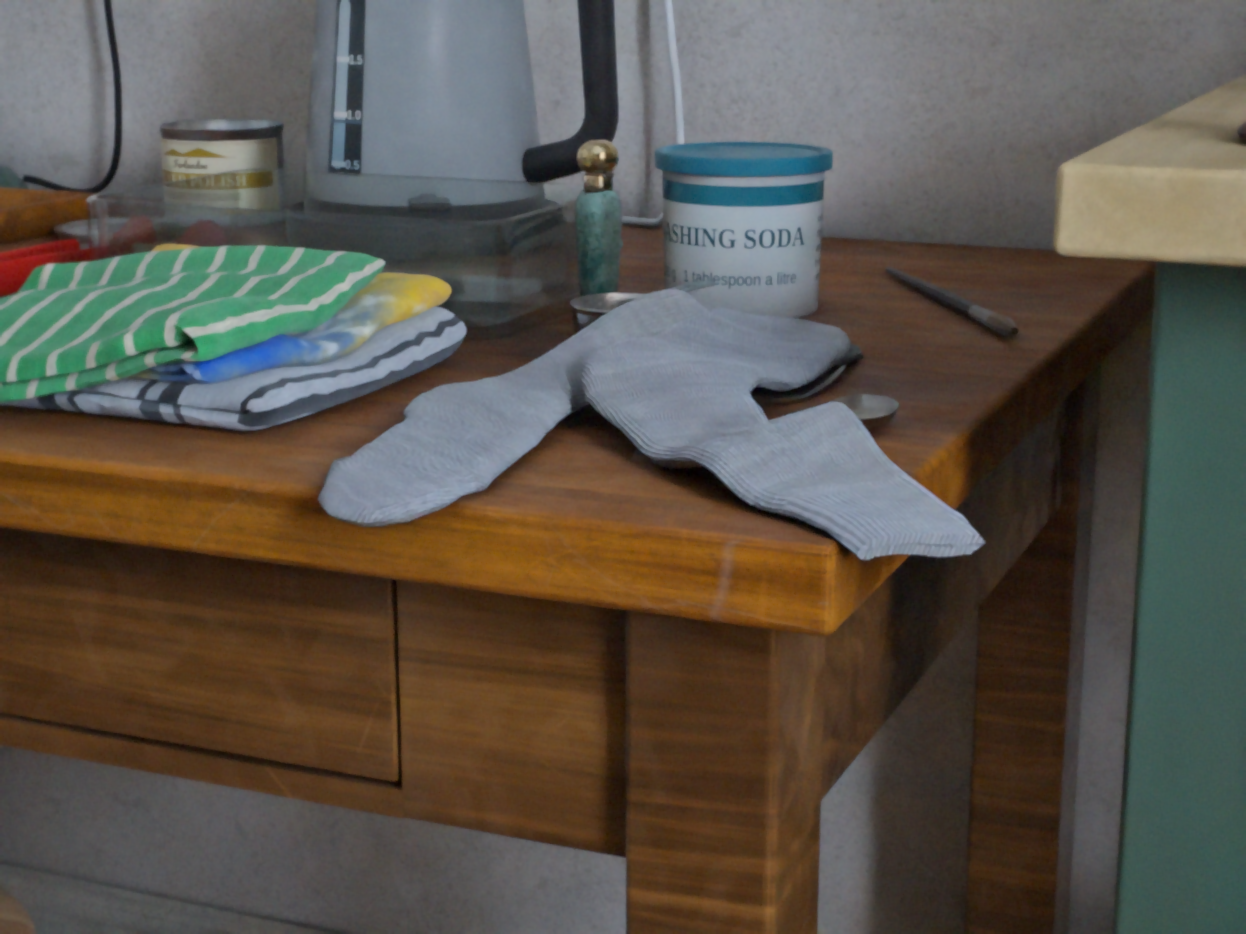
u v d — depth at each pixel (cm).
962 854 145.9
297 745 83.1
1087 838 142.0
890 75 135.1
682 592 69.7
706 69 139.9
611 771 77.7
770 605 68.6
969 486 84.9
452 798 80.8
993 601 130.5
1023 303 112.6
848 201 138.2
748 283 106.2
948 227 136.0
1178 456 73.7
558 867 159.5
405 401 88.5
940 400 88.9
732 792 74.7
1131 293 119.3
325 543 74.9
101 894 177.6
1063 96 131.1
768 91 138.6
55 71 160.6
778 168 104.5
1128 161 70.0
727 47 139.0
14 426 83.9
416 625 79.6
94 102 159.9
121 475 77.8
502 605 77.9
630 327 90.3
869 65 135.5
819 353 92.0
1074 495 126.9
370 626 80.4
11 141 163.8
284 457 78.9
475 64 126.9
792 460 72.8
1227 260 68.1
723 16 138.6
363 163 127.2
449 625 79.0
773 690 73.2
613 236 98.7
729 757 74.5
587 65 127.0
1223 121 85.5
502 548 72.1
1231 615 74.3
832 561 67.5
